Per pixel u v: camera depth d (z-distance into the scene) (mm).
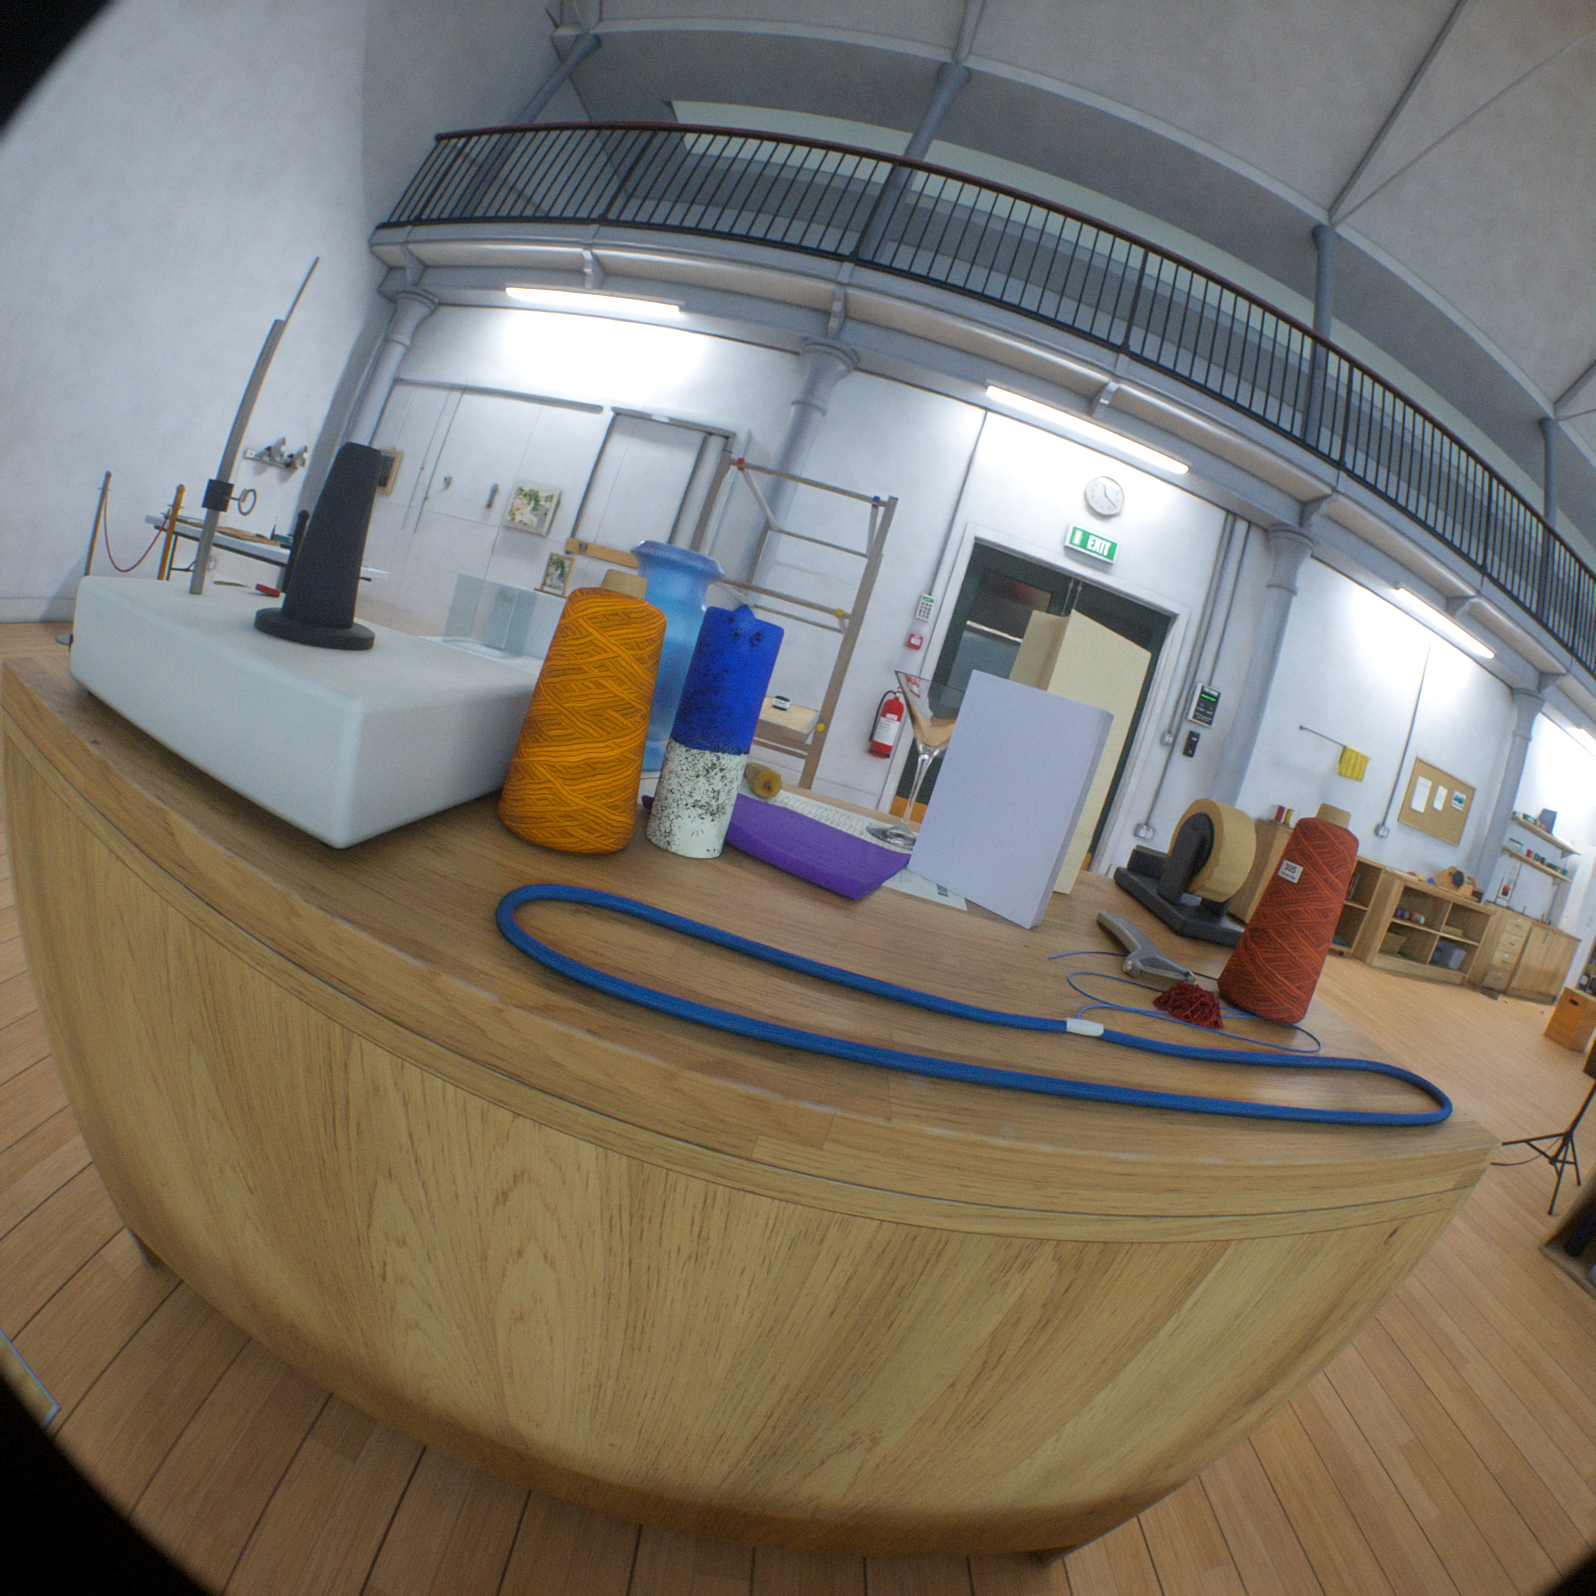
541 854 363
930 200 5757
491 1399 259
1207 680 4544
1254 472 3990
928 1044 298
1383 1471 364
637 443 4085
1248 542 4424
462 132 3000
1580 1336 441
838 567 4352
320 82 1572
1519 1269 794
